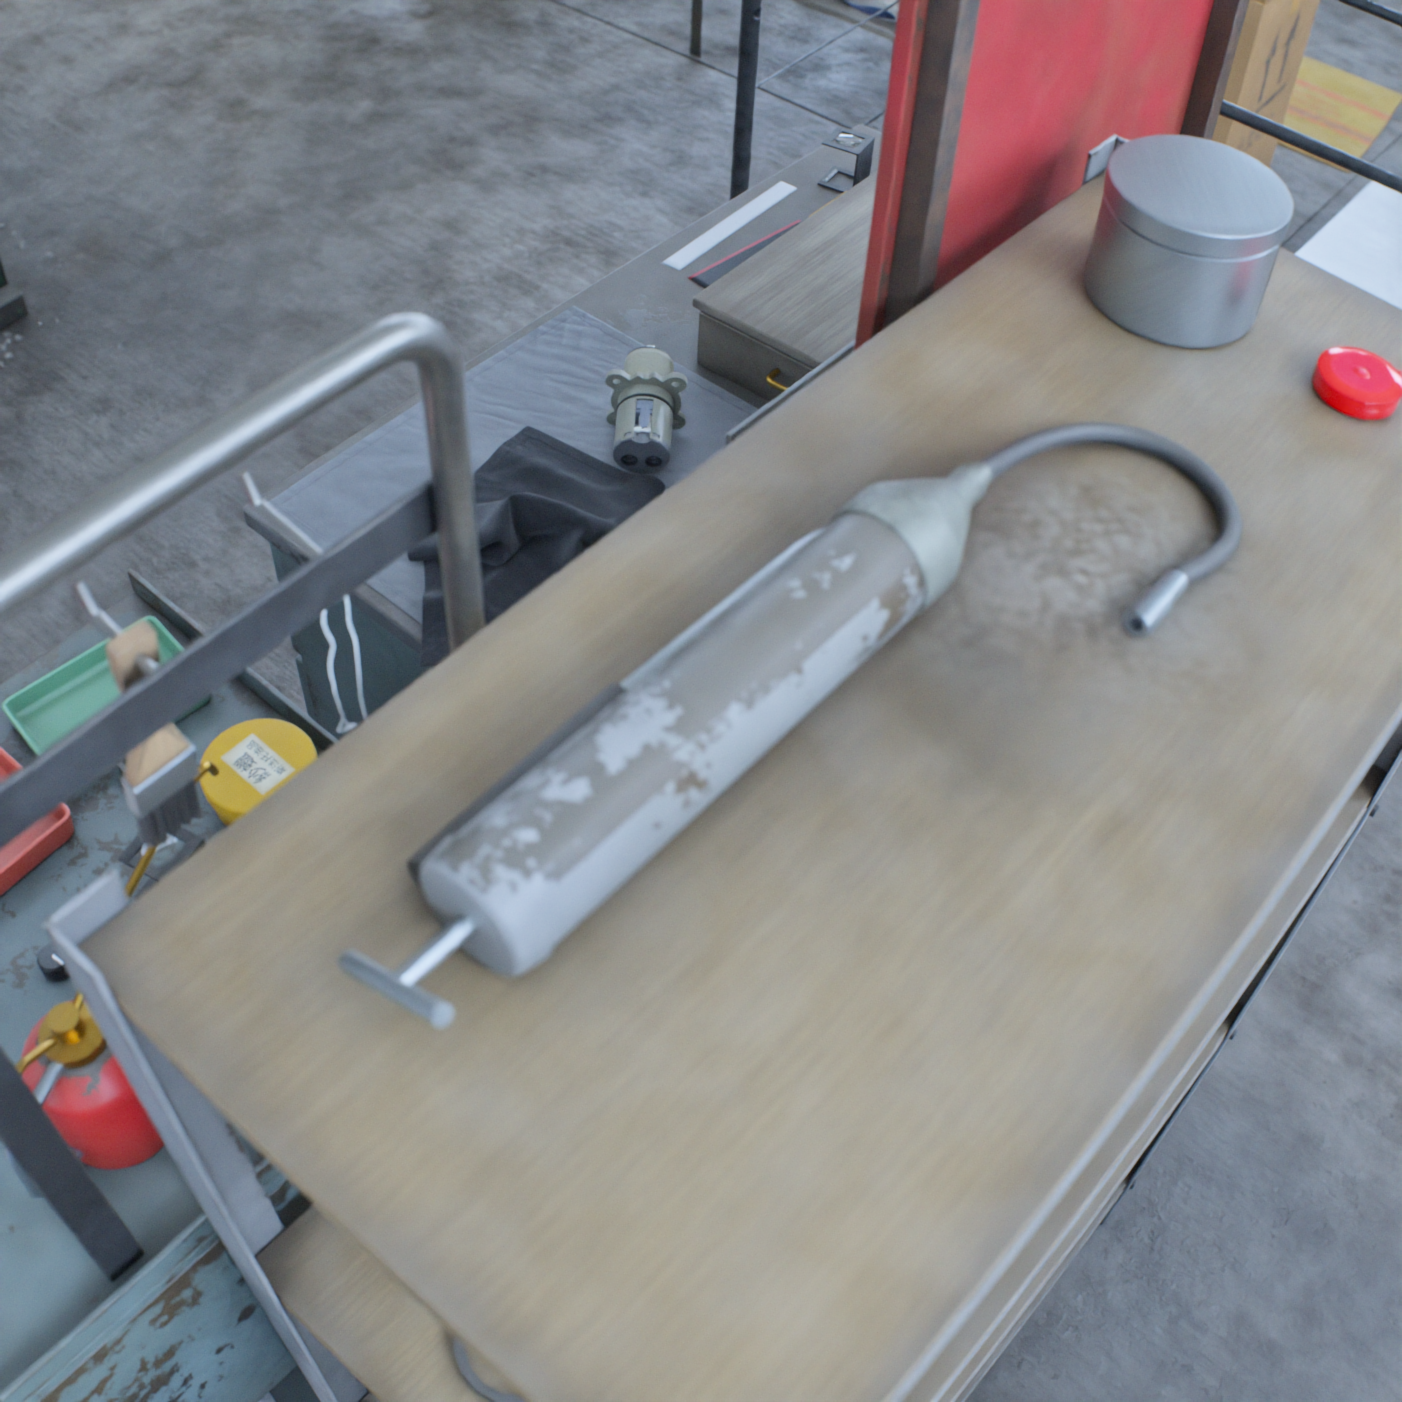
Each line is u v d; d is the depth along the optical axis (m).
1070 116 0.982
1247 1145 1.816
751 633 0.640
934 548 0.687
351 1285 0.865
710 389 1.336
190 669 0.630
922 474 0.788
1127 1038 0.590
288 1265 0.871
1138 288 0.850
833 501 0.773
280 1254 0.874
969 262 0.983
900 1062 0.582
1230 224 0.813
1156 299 0.848
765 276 1.336
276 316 2.760
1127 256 0.844
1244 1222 1.753
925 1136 0.563
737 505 0.768
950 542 0.694
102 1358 0.830
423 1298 0.518
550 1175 0.548
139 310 2.767
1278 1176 1.790
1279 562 0.759
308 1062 0.572
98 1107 0.821
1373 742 0.688
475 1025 0.585
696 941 0.612
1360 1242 1.736
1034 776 0.669
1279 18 2.681
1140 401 0.834
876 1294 0.524
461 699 0.685
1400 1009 1.939
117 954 0.597
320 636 1.296
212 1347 0.936
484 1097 0.567
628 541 0.750
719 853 0.639
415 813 0.646
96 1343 0.815
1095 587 0.743
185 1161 0.720
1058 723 0.688
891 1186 0.550
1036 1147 0.561
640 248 2.922
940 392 0.830
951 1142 0.561
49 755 0.589
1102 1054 0.586
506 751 0.668
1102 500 0.782
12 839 0.597
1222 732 0.689
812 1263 0.531
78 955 0.573
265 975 0.594
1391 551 0.769
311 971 0.597
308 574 0.658
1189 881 0.637
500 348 1.365
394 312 2.774
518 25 3.498
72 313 2.760
